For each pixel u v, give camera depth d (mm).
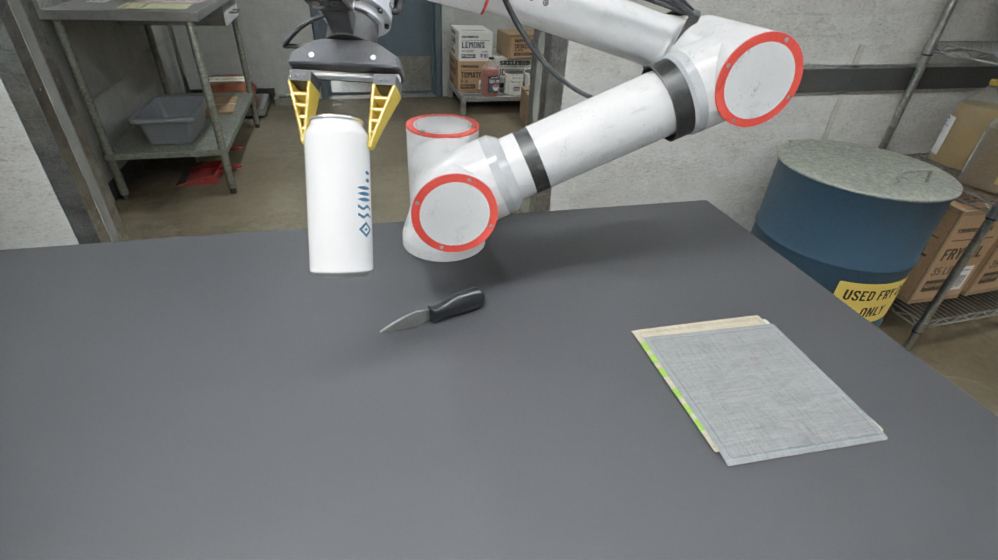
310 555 445
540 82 1501
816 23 1580
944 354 1913
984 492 530
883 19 1636
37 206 1279
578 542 466
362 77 544
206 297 747
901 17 1650
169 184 2842
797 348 705
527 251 900
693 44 662
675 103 647
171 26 3606
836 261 1489
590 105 670
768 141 1782
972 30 1754
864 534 485
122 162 2777
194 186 2836
